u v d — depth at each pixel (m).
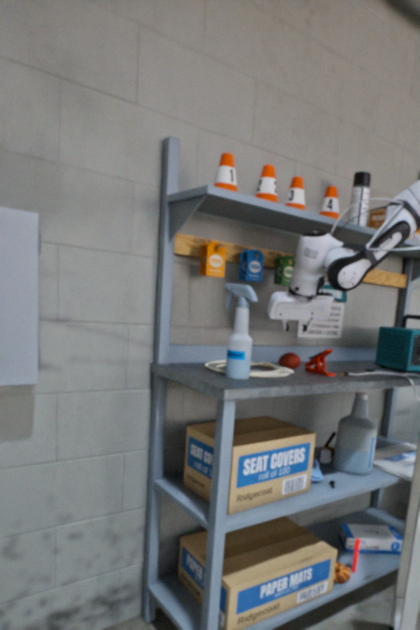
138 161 1.333
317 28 1.626
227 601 1.366
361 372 1.684
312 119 1.688
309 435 1.480
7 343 1.131
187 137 1.410
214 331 1.602
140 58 1.283
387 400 2.275
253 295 1.263
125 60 1.260
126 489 1.510
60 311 1.280
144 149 1.337
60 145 1.203
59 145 1.202
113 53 1.238
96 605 1.524
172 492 1.431
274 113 1.583
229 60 1.446
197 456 1.413
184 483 1.480
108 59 1.233
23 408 1.269
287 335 1.814
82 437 1.386
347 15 1.696
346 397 2.108
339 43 1.698
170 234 1.375
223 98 1.458
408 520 1.593
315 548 1.608
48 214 1.216
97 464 1.432
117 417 1.443
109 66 1.238
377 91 1.863
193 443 1.427
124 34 1.246
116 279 1.358
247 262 1.491
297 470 1.475
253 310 1.689
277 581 1.459
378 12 1.786
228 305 1.305
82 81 1.205
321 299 1.447
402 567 1.623
